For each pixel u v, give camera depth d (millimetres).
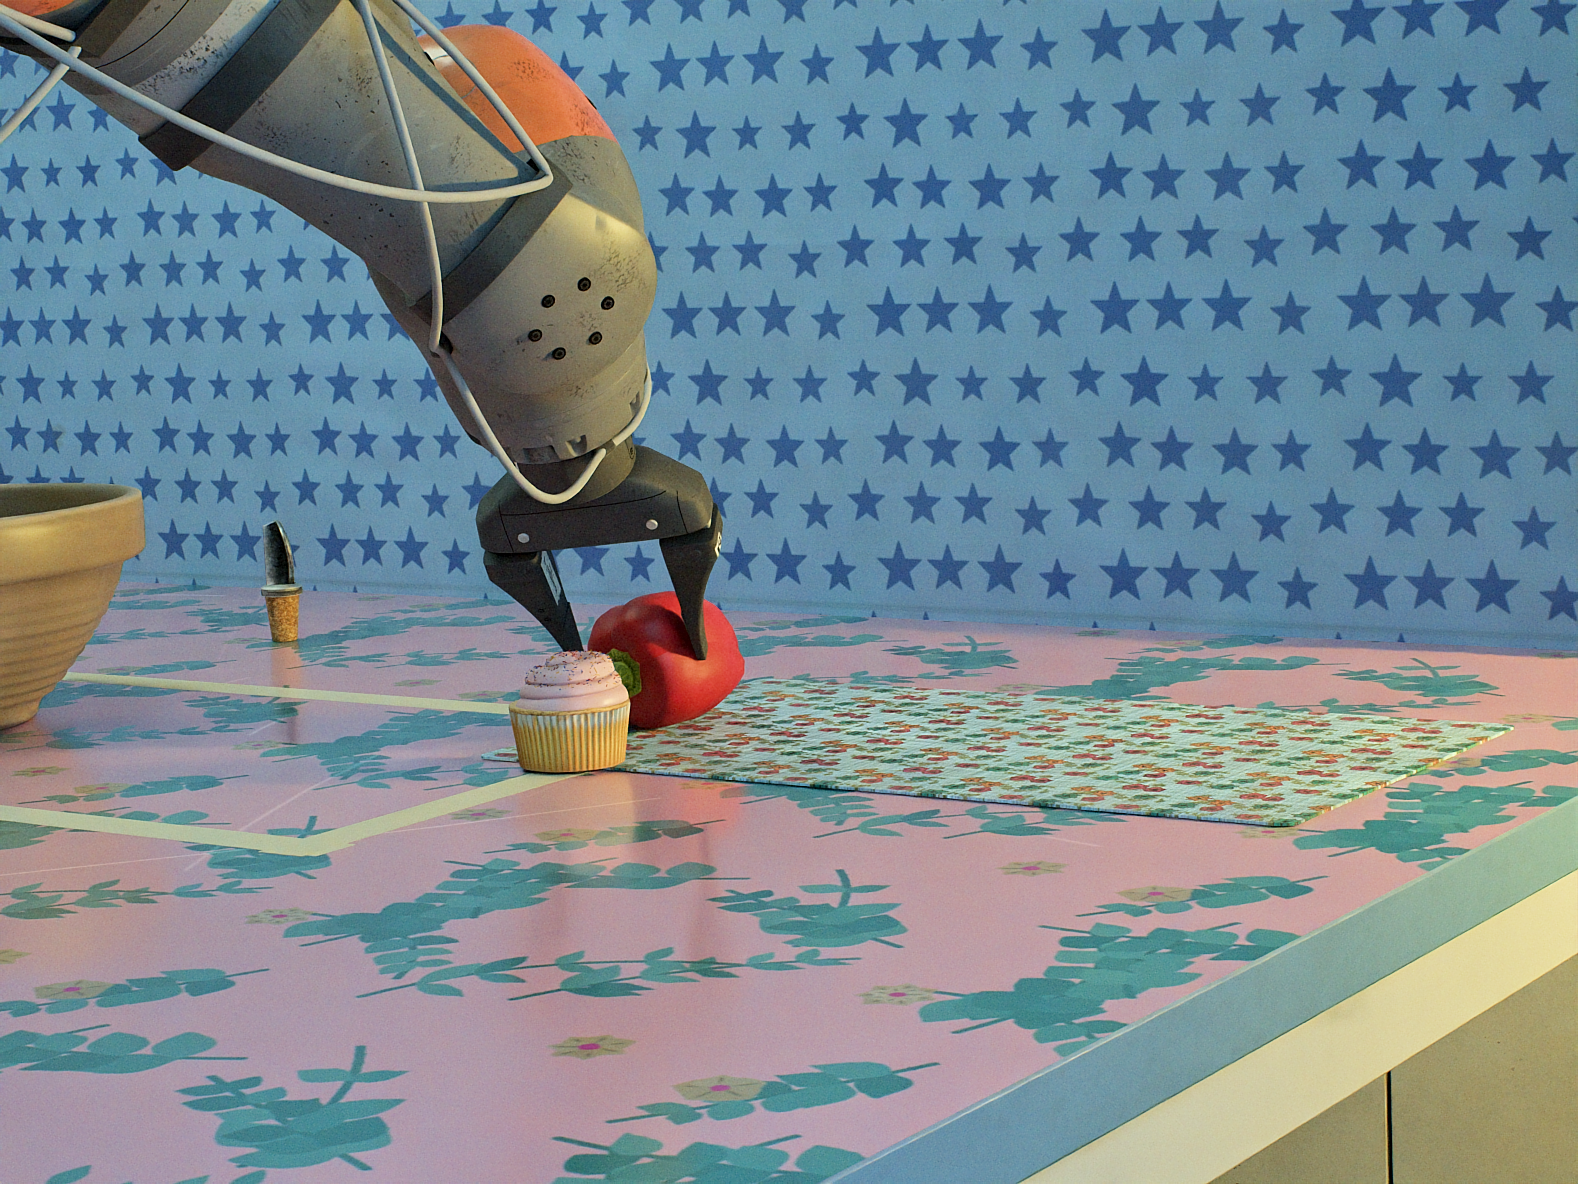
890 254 2072
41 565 1741
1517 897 1375
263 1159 976
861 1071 1042
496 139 1383
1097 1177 1091
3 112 2525
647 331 2192
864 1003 1128
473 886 1348
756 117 2117
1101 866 1331
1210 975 1145
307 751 1699
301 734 1754
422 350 1502
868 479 2104
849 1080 1032
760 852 1390
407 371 2320
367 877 1376
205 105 1323
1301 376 1917
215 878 1388
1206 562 1970
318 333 2365
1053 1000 1120
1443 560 1881
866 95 2066
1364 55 1868
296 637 2132
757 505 2158
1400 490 1890
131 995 1188
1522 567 1853
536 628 2137
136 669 2032
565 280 1412
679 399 2184
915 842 1396
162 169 2434
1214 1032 1139
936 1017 1105
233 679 1969
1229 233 1932
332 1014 1147
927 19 2033
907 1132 974
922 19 2035
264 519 2421
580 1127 994
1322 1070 1239
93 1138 1007
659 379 2191
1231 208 1929
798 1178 934
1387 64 1860
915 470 2082
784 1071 1046
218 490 2445
